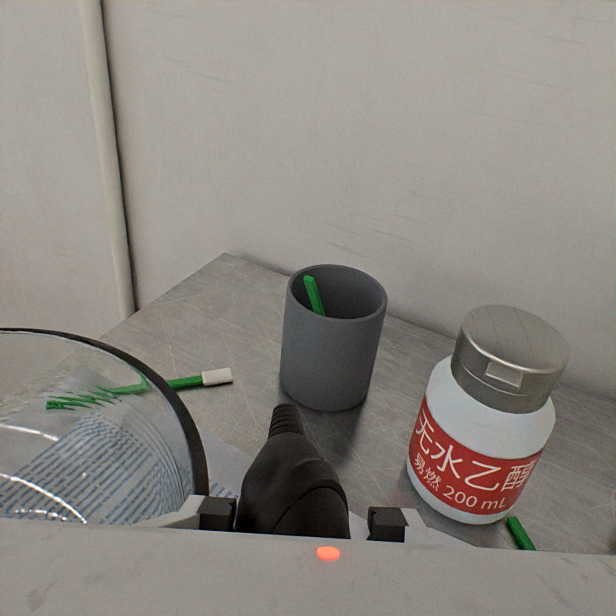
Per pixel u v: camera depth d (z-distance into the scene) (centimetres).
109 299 67.8
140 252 60.4
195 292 44.7
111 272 64.9
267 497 15.1
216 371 36.0
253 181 48.0
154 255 59.5
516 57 33.4
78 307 72.4
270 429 18.3
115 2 46.3
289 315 32.3
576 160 34.4
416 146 39.2
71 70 52.6
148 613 7.5
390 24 36.1
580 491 31.4
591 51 31.4
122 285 61.8
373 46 37.3
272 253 50.8
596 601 8.6
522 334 24.8
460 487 26.9
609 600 8.7
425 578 9.1
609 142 33.1
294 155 44.6
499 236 39.2
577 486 31.6
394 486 30.2
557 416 36.6
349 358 31.9
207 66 44.7
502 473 25.7
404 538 13.8
